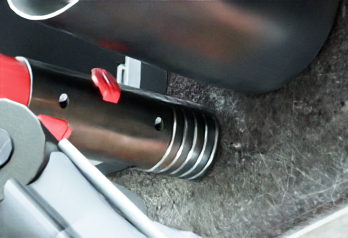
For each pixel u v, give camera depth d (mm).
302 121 385
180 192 445
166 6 340
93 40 359
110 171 492
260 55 372
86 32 350
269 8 359
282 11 363
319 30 376
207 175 430
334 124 370
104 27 345
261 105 409
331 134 370
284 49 374
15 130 113
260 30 362
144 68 465
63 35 440
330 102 374
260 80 388
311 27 374
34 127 112
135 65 461
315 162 376
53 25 349
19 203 109
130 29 346
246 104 418
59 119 375
